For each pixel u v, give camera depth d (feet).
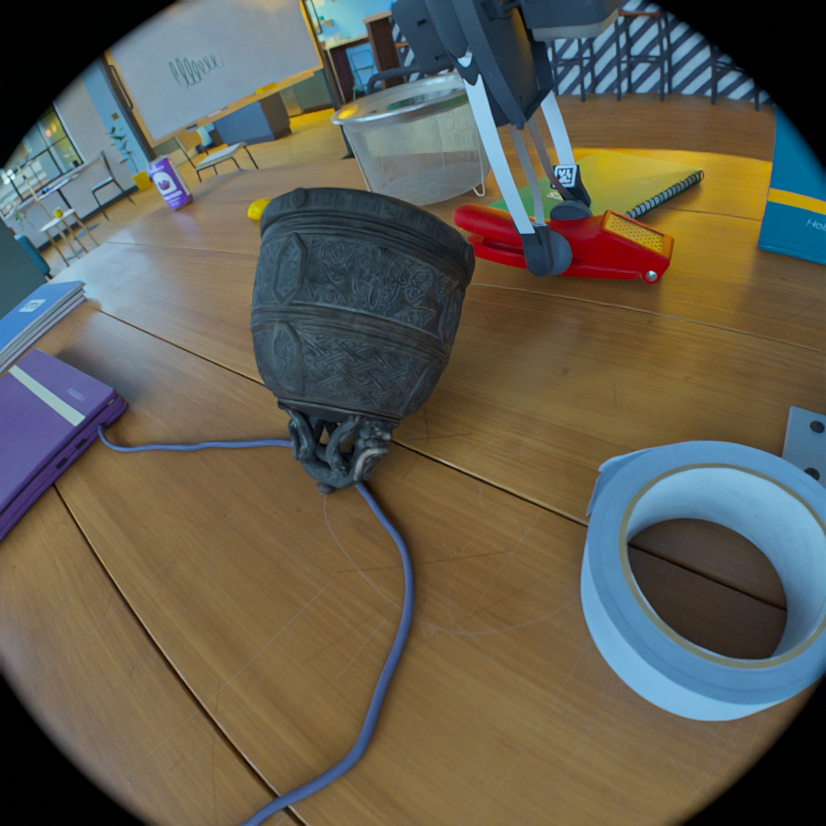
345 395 0.729
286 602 0.753
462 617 0.662
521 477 0.805
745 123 7.981
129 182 21.280
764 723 0.450
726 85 9.312
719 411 0.785
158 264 2.325
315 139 16.258
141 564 0.892
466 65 0.779
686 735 0.478
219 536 0.892
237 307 1.621
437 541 0.761
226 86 5.821
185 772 0.586
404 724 0.578
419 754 0.547
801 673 0.372
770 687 0.377
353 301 0.677
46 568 0.956
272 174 3.074
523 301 1.177
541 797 0.478
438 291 0.742
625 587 0.496
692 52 9.203
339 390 0.721
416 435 0.944
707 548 0.629
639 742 0.490
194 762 0.595
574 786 0.477
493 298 1.223
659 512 0.652
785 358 0.822
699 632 0.556
